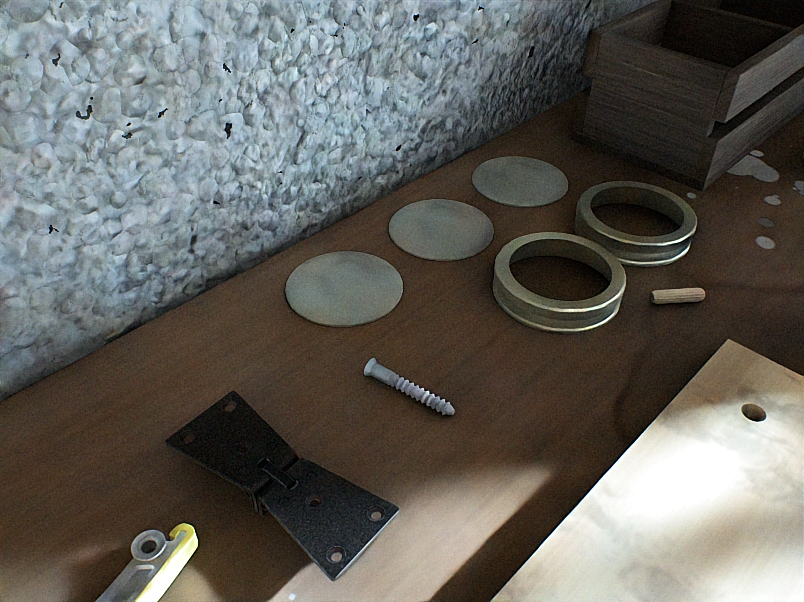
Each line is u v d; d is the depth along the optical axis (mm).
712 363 352
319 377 365
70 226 352
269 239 459
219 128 391
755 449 312
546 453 331
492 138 597
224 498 310
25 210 333
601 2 627
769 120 549
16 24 293
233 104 391
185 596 277
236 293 415
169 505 307
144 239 388
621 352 383
